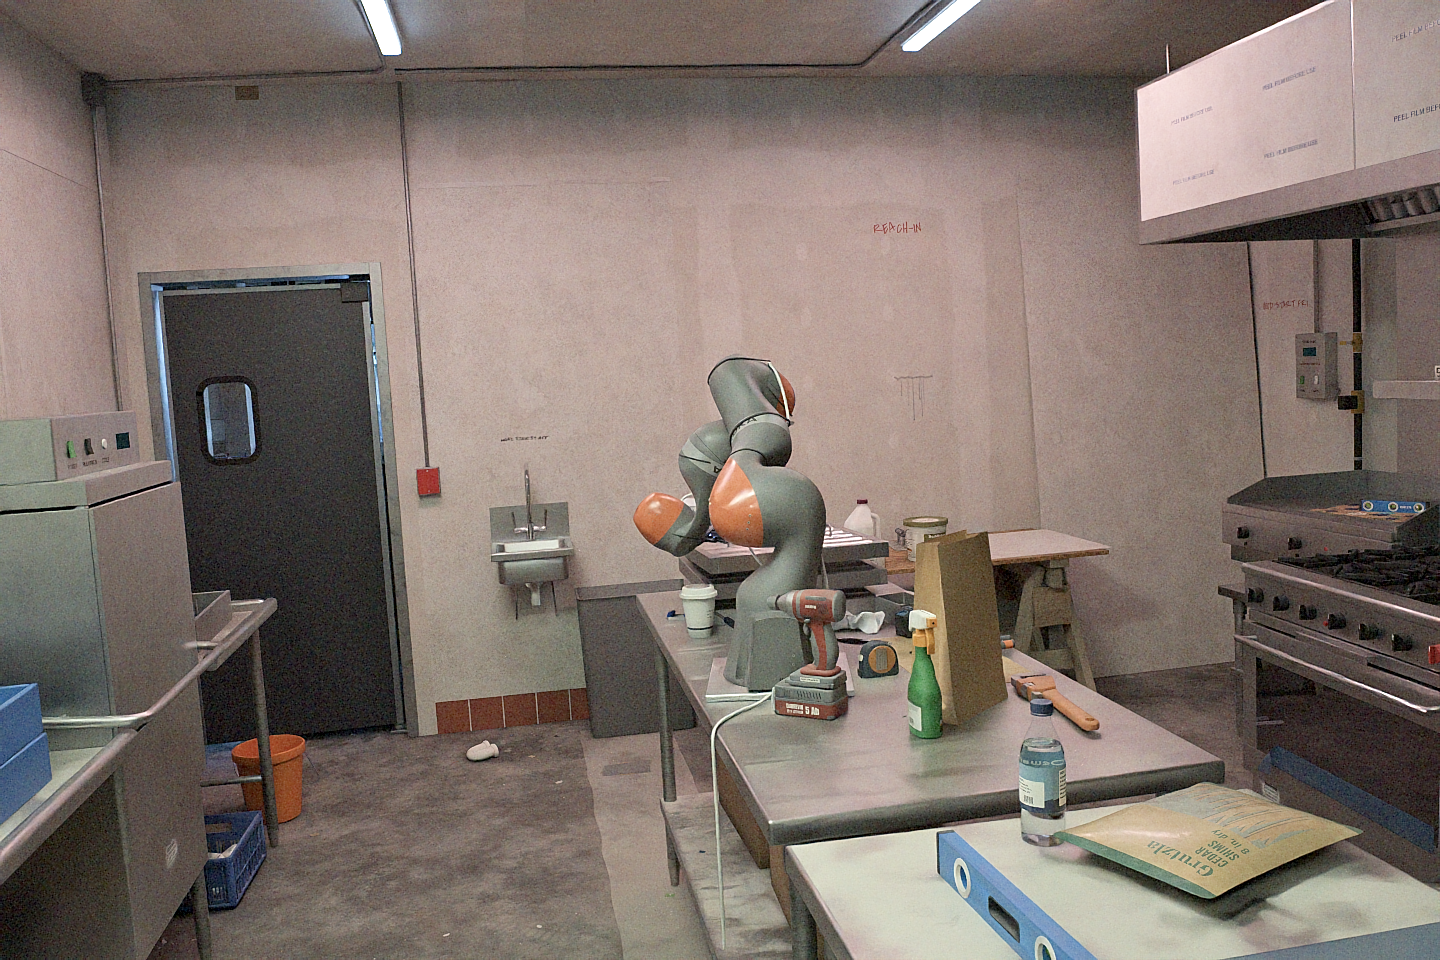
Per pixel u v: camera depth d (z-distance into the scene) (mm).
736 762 1946
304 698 5106
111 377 4568
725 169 5186
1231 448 5602
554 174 5050
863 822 1709
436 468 5007
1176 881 1394
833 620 2137
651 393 5203
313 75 4621
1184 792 1636
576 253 5092
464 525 5098
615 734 4981
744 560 2970
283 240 4865
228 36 4102
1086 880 1483
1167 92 4179
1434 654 2668
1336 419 5135
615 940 3180
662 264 5165
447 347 5023
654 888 3492
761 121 5198
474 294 5026
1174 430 5548
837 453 5389
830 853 1609
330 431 5046
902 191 5345
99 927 2511
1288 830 1485
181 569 3022
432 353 5013
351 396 5055
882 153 5313
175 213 4776
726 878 2923
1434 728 2705
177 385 4882
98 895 2505
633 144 5102
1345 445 5089
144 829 2588
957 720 2073
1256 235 4529
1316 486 4568
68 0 3605
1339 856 1510
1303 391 5239
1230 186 3857
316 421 5028
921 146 5344
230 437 10638
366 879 3656
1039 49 4932
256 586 5022
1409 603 2828
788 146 5230
